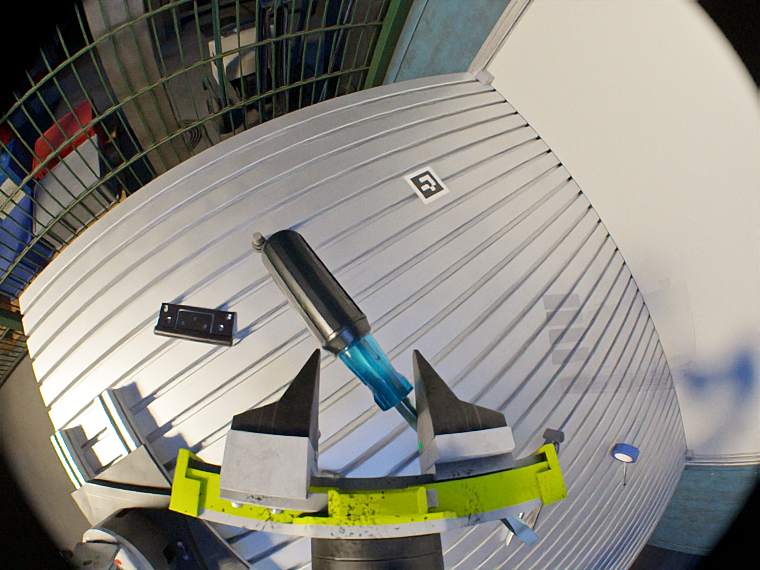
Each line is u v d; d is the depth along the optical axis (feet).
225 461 0.320
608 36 0.962
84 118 2.215
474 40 1.924
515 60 1.603
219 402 0.931
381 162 1.391
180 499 0.279
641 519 1.263
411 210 1.357
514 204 1.560
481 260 1.387
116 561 0.314
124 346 0.861
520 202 1.580
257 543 0.790
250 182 1.188
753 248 0.765
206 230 1.082
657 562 3.758
